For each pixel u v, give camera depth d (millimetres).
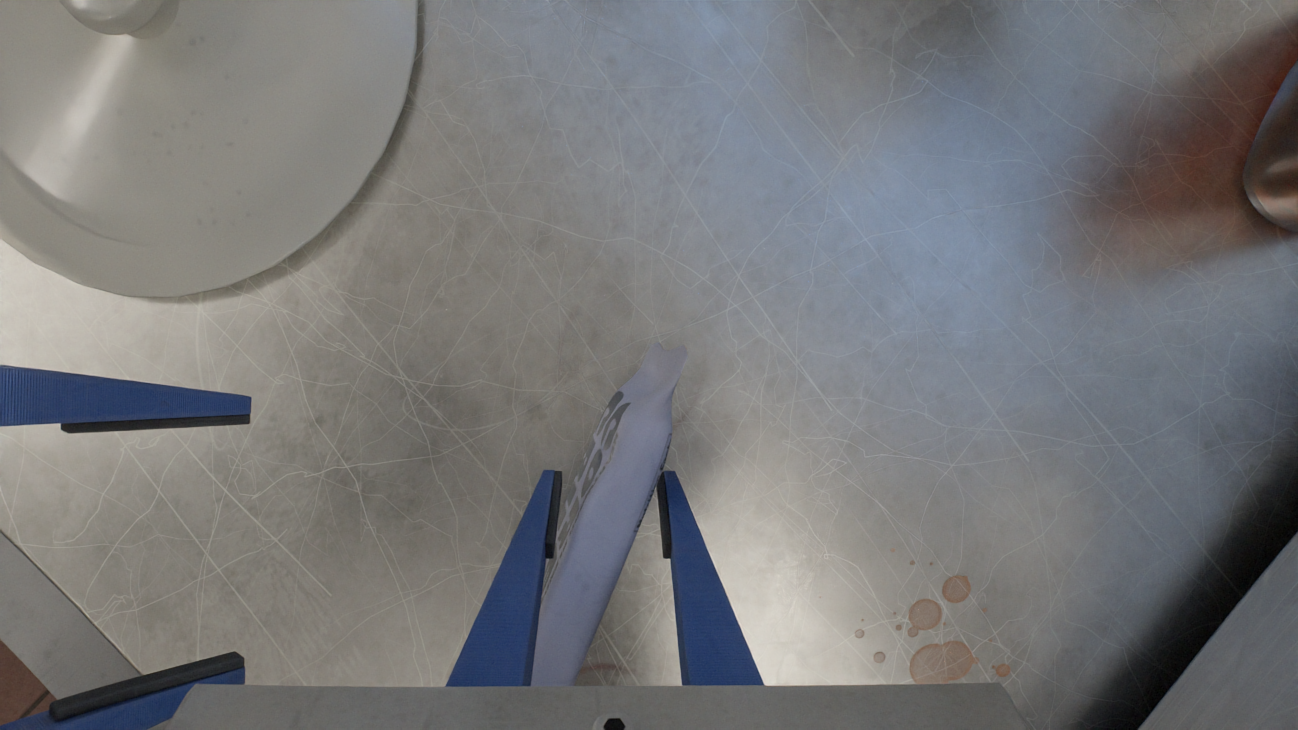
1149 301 287
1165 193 289
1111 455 285
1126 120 290
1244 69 291
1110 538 283
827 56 288
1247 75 291
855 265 285
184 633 276
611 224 284
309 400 280
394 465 279
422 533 279
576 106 286
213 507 277
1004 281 286
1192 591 283
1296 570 258
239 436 279
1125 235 288
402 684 276
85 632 907
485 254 283
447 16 286
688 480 281
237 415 155
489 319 282
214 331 280
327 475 279
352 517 278
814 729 109
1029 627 282
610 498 191
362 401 280
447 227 283
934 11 290
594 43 287
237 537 277
